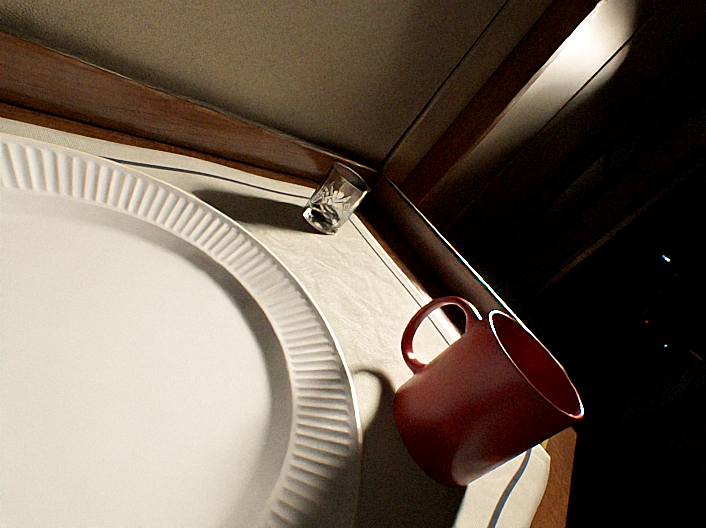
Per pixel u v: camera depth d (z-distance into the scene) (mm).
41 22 232
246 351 205
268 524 142
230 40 307
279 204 376
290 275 260
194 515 135
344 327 295
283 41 336
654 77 1153
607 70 869
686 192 4157
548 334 4340
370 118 492
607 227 2101
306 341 228
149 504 129
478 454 218
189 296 207
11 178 180
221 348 196
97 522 118
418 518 207
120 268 191
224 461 155
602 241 2175
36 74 232
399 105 507
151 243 216
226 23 295
